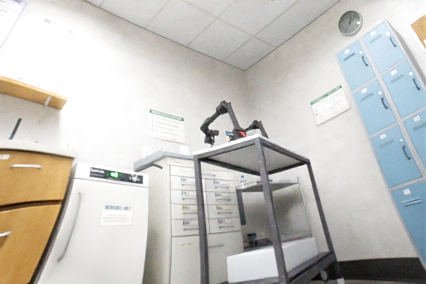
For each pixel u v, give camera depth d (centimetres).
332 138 263.0
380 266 179.3
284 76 353.2
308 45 346.3
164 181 168.0
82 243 112.4
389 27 225.3
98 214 122.8
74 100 207.8
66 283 104.4
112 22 294.8
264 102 358.0
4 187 107.0
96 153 192.3
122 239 122.9
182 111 287.5
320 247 213.0
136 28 316.3
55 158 125.6
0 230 101.1
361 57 234.5
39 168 116.8
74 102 206.7
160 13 311.2
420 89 181.5
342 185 228.8
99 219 121.7
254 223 245.0
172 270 129.2
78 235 113.0
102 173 138.1
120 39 288.9
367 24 293.9
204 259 116.1
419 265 166.7
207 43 358.7
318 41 337.0
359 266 187.6
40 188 113.9
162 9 307.1
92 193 127.3
